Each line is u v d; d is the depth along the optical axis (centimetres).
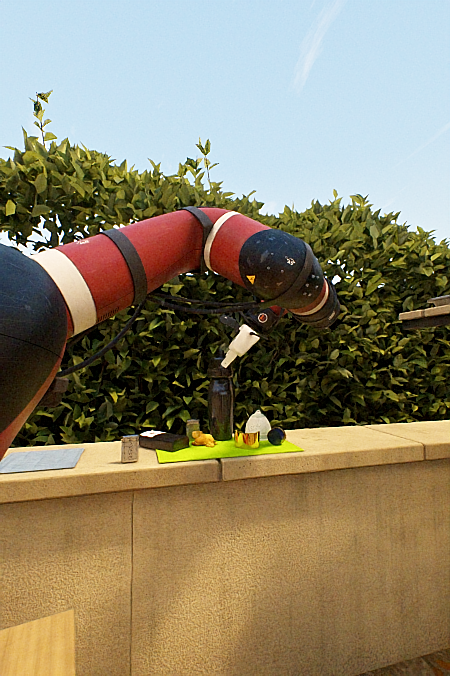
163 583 71.2
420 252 140.8
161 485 69.4
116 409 109.6
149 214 110.7
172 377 129.7
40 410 100.9
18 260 19.4
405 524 88.1
